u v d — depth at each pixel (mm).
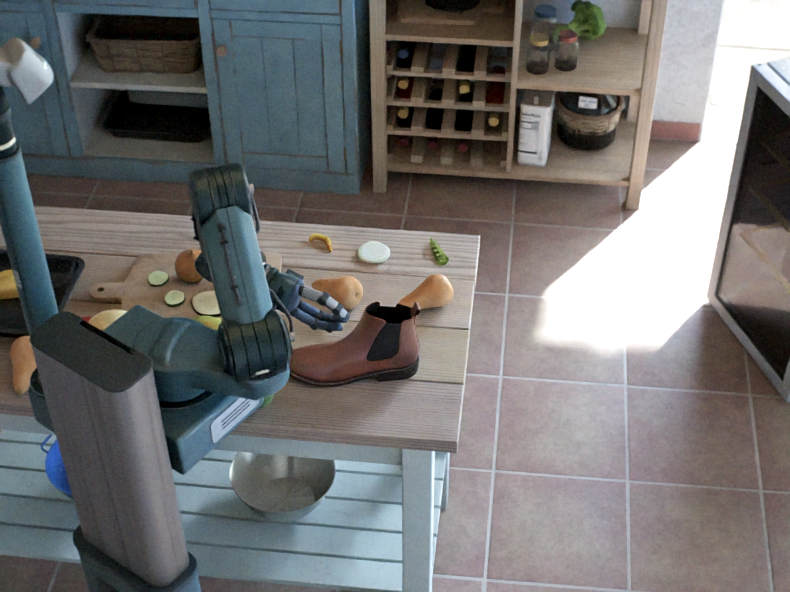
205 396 2036
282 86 4132
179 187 4427
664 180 4456
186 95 4609
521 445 3542
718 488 3424
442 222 4279
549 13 4122
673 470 3472
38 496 3106
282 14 3952
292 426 2434
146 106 4640
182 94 4609
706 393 3688
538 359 3795
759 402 3661
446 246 2833
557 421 3609
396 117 4495
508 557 3258
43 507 3079
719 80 4947
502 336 3869
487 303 3979
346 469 3175
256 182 4397
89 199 4380
